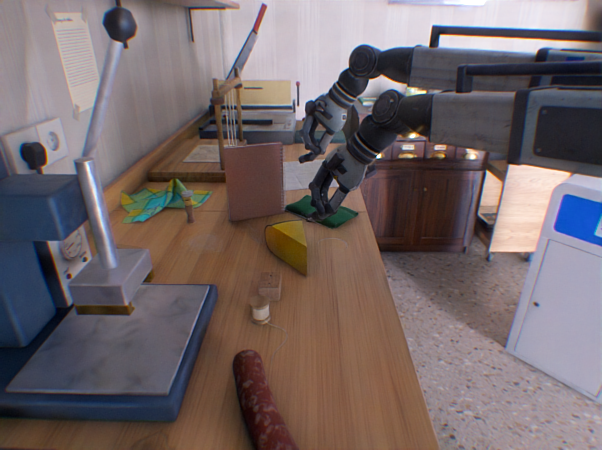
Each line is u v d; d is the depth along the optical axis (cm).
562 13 230.9
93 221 48.0
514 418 145.8
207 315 61.5
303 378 53.2
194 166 124.9
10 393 47.0
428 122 56.5
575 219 140.1
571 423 143.6
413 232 246.0
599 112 38.4
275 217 98.9
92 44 96.6
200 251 83.7
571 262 145.0
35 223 44.9
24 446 44.0
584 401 152.2
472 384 160.2
